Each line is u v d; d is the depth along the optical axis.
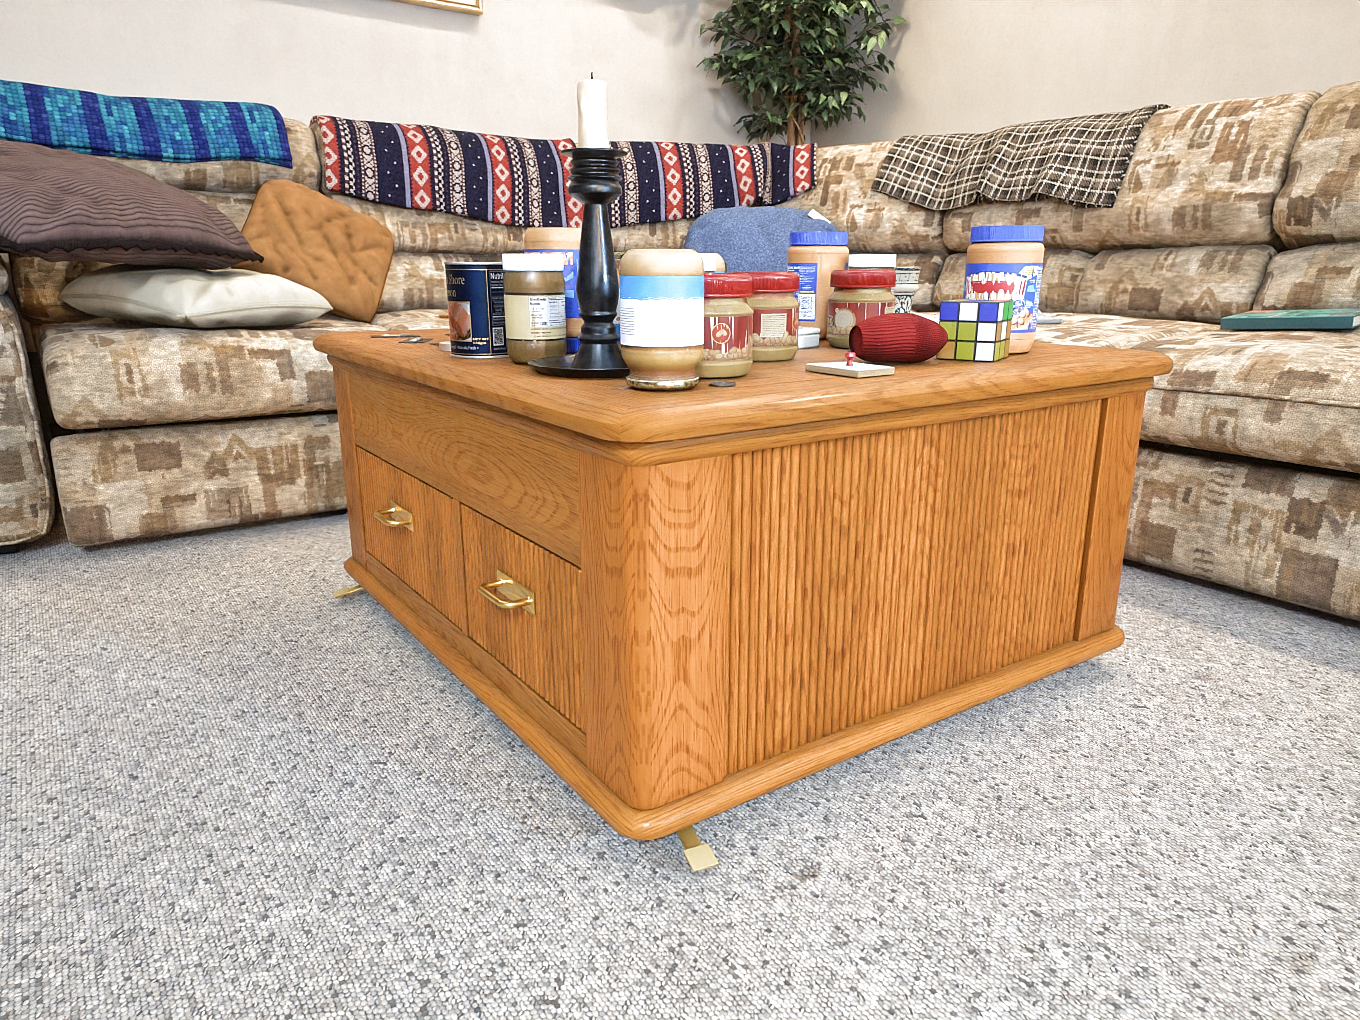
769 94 3.385
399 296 2.637
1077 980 0.785
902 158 2.836
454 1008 0.753
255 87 2.683
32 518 1.856
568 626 0.962
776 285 1.114
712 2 3.477
